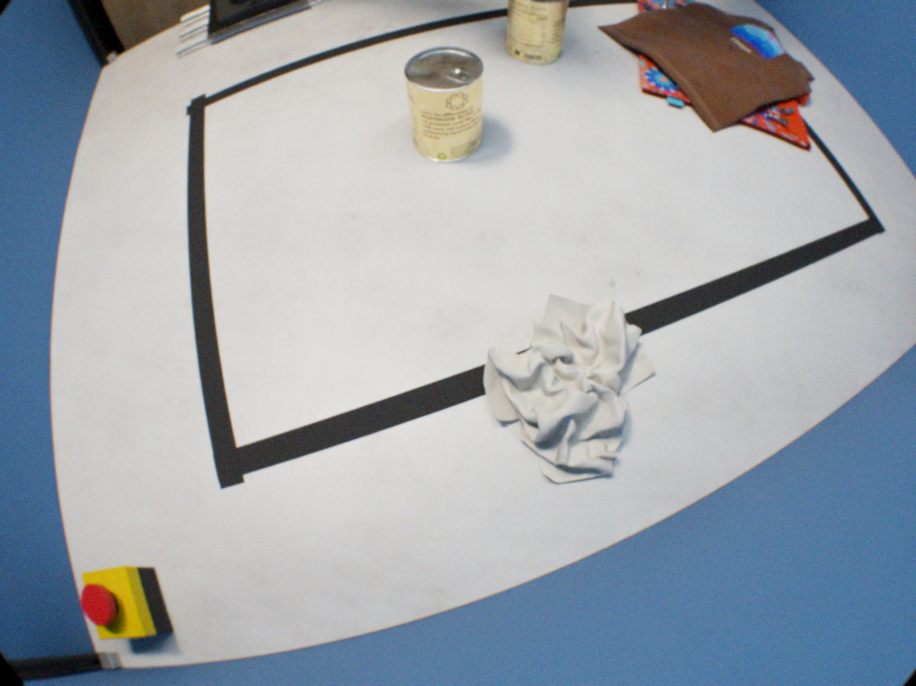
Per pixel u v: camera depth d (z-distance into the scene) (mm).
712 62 621
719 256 507
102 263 522
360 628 371
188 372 463
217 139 593
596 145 569
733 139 583
